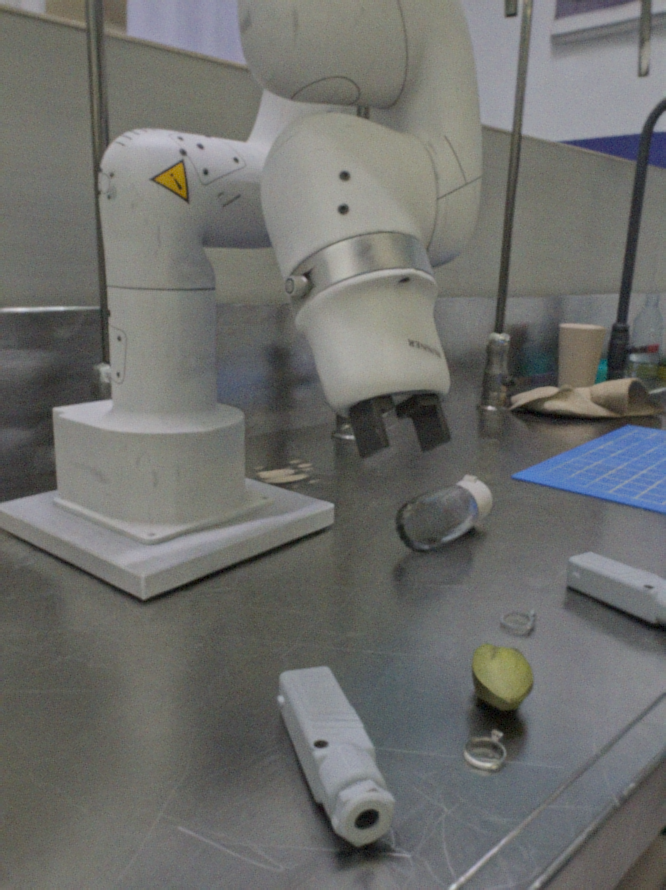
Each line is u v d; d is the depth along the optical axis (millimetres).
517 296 1276
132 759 323
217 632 434
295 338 928
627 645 436
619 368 1394
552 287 1381
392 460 823
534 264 1323
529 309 1290
